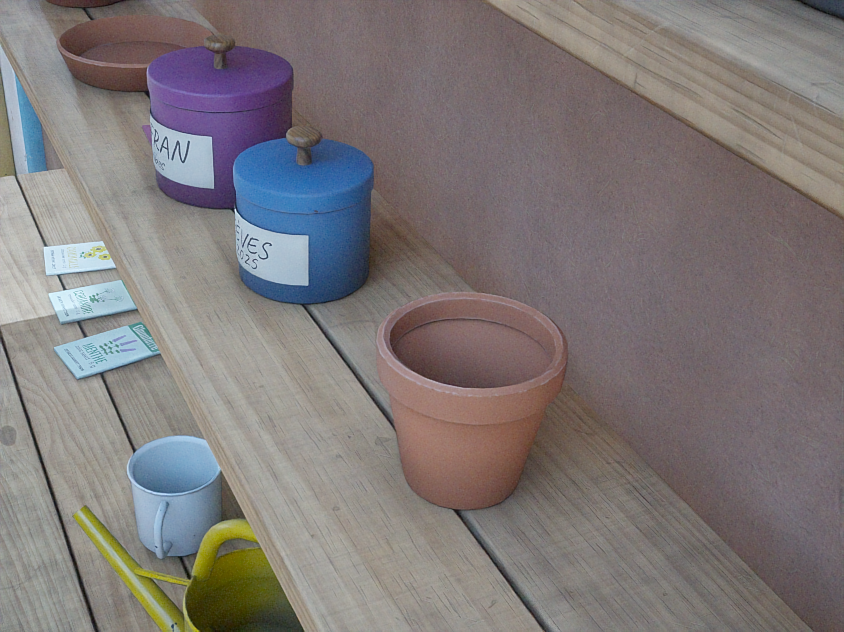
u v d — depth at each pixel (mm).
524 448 551
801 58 235
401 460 577
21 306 1447
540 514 564
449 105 885
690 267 653
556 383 529
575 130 733
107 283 1495
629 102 675
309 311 720
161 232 789
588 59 285
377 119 1016
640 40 265
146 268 747
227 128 791
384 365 531
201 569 889
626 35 269
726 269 625
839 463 576
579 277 764
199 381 644
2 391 1294
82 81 1012
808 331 577
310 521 552
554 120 753
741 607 518
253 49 855
